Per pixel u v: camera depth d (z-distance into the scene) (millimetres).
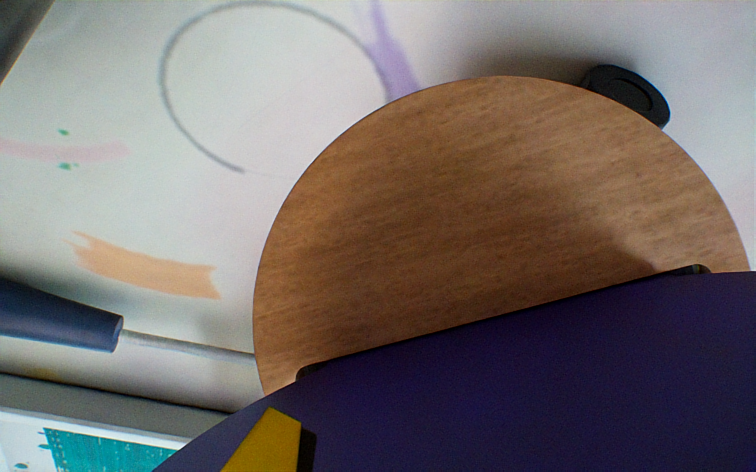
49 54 254
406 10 232
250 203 304
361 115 265
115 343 350
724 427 78
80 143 285
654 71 242
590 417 90
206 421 433
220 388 424
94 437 476
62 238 330
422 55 244
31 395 417
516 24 233
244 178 293
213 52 249
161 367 411
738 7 223
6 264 348
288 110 265
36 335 342
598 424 87
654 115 230
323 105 263
